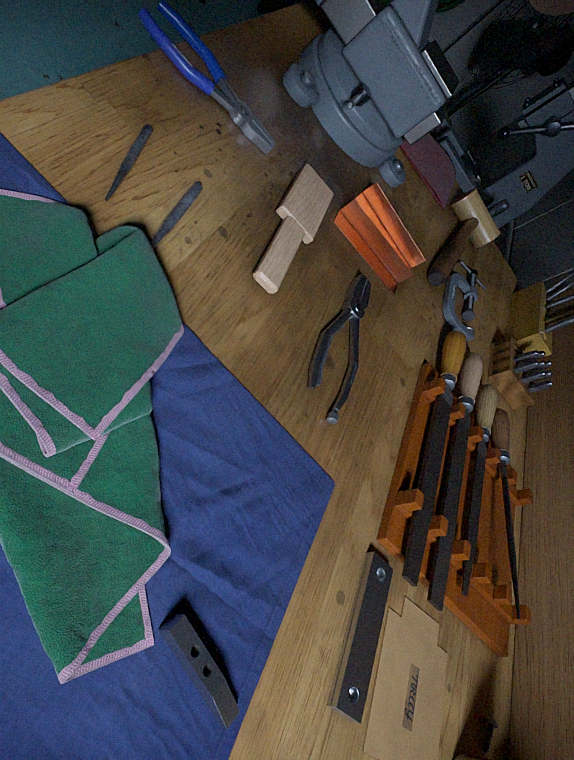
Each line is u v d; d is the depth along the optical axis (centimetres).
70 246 31.1
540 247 130.8
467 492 58.8
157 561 29.6
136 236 33.5
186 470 33.8
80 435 27.5
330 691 36.9
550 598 58.9
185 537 32.2
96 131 37.7
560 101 108.7
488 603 54.3
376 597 42.2
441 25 236.5
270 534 37.3
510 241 146.6
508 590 53.4
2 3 143.2
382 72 62.0
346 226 60.1
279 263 45.4
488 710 50.2
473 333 73.9
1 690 23.2
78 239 31.5
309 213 51.7
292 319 47.4
